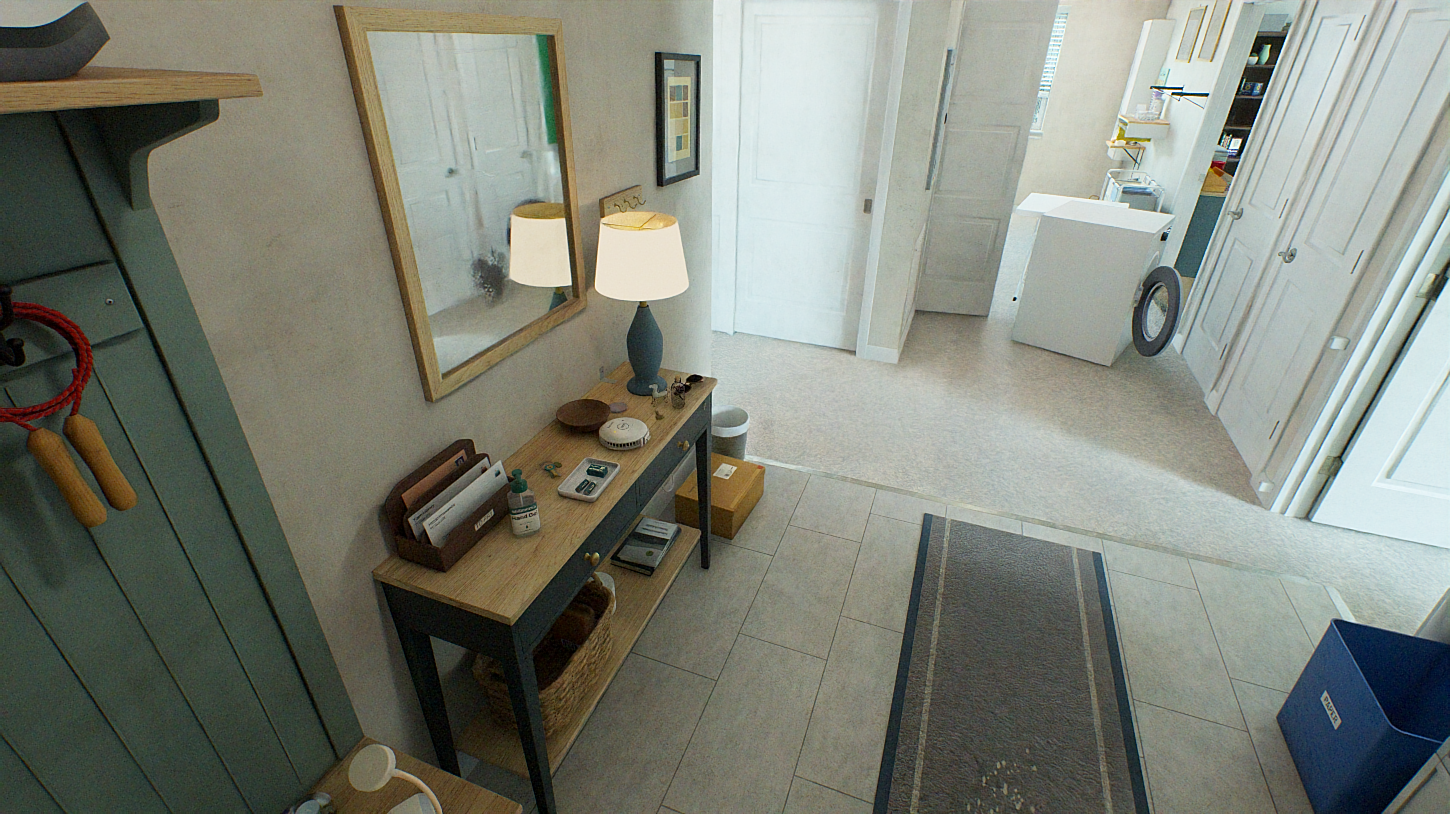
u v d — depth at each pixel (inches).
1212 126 186.74
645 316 75.81
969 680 81.31
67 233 30.60
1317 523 109.84
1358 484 104.34
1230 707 78.83
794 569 98.13
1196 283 167.19
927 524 107.51
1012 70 159.86
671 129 86.90
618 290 70.21
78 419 30.21
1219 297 152.23
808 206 154.50
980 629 88.43
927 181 149.68
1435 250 89.17
